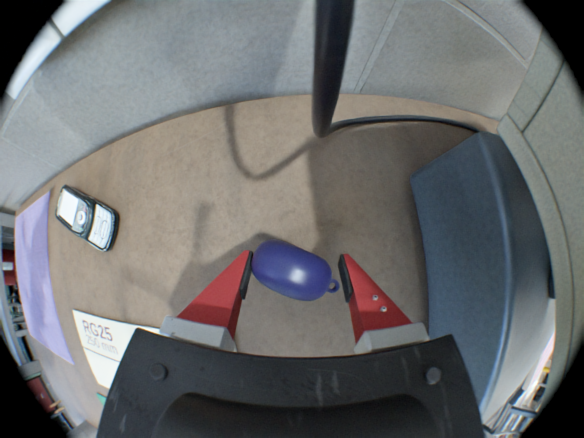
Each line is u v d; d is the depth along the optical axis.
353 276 0.109
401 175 0.185
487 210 0.084
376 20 0.109
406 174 0.185
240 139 0.179
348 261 0.121
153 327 0.146
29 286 0.117
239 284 0.101
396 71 0.178
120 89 0.123
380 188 0.181
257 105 0.186
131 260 0.155
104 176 0.165
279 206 0.172
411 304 0.166
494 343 0.066
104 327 0.136
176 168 0.172
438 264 0.138
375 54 0.154
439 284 0.136
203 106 0.202
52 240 0.144
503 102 0.188
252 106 0.186
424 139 0.195
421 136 0.195
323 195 0.176
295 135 0.183
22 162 0.086
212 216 0.167
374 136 0.189
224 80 0.171
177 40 0.103
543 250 0.069
